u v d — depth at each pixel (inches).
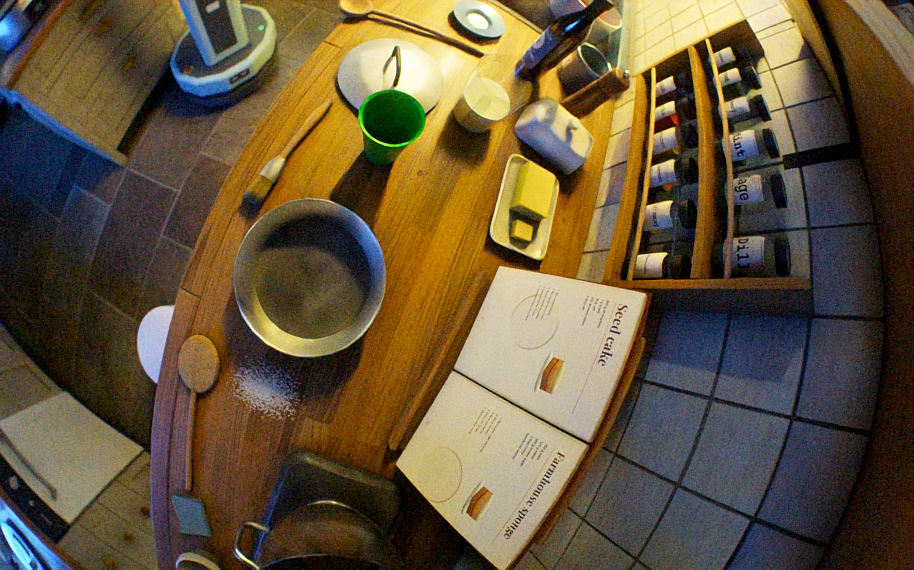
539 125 18.26
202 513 12.11
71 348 27.33
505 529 10.56
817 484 3.86
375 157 15.16
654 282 12.09
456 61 18.28
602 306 12.75
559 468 10.86
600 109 23.47
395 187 17.12
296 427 15.25
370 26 15.88
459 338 18.07
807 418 5.41
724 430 8.61
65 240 26.16
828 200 5.95
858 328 4.20
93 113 18.19
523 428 12.90
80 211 27.72
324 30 45.20
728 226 9.12
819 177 6.36
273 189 14.59
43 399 16.75
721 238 11.06
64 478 11.87
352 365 16.48
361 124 12.37
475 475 12.94
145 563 13.75
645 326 14.75
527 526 10.13
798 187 7.55
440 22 17.72
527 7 20.47
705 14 13.38
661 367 12.86
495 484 12.10
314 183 15.44
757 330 8.74
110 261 32.24
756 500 5.88
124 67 19.23
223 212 13.56
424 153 17.69
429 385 16.89
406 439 16.99
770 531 4.63
